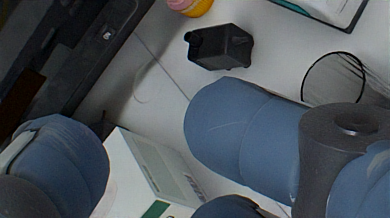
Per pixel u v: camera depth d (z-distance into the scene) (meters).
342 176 0.087
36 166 0.094
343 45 0.731
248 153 0.097
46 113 0.709
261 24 0.810
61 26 0.675
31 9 0.645
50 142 0.101
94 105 0.920
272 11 0.810
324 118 0.097
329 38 0.745
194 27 0.874
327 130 0.093
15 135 0.109
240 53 0.774
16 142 0.102
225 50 0.754
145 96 0.868
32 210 0.086
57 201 0.093
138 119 0.857
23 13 0.641
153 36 0.912
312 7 0.693
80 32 0.692
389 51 0.695
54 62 0.688
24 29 0.649
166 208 0.659
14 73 0.662
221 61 0.776
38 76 0.681
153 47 0.902
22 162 0.094
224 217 0.110
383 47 0.702
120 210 0.661
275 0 0.769
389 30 0.707
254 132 0.097
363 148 0.089
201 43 0.777
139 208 0.648
